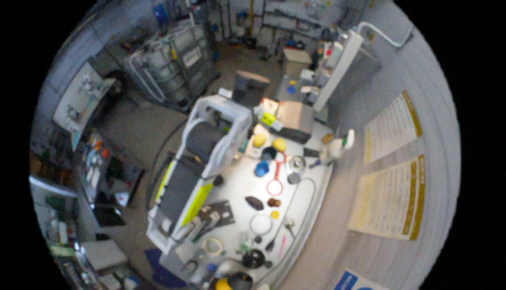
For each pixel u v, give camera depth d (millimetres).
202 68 1603
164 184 196
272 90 1981
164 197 197
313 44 1817
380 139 315
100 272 470
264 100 835
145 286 893
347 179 476
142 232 1357
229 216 630
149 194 193
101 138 930
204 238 604
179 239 189
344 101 752
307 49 2006
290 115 663
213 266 536
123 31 1786
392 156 238
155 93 1630
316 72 622
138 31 2309
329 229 436
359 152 447
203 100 180
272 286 483
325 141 716
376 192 270
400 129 209
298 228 608
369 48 350
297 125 627
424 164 98
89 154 876
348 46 279
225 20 1979
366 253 191
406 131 179
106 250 891
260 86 187
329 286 226
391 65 211
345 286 171
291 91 961
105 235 1208
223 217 629
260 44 2400
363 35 404
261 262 491
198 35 1123
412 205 111
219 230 618
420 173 109
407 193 142
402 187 166
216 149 172
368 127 411
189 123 184
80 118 1064
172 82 1289
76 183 1554
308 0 899
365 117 450
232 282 328
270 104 822
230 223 619
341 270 235
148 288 894
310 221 581
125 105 2108
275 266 547
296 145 744
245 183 688
